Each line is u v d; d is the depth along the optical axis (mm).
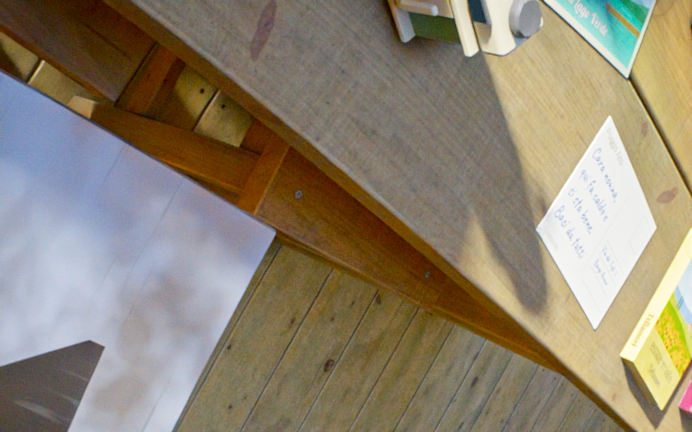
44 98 355
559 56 549
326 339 1679
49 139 366
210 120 1295
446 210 533
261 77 398
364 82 444
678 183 740
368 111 455
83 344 73
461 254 561
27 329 399
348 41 425
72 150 377
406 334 1844
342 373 1751
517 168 566
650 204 716
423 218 521
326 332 1672
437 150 505
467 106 507
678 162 729
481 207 556
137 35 669
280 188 849
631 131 650
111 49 658
